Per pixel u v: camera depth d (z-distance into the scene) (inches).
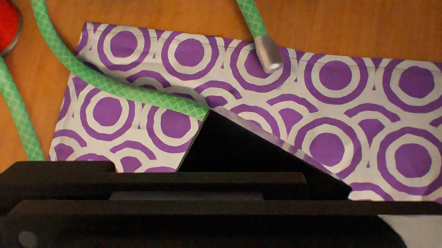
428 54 15.10
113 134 16.41
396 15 15.70
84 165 5.19
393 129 14.60
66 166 5.18
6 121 17.45
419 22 15.47
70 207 4.21
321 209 4.05
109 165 5.21
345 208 4.05
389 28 15.61
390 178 14.20
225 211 4.06
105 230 4.08
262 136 6.16
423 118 14.52
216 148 5.87
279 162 5.85
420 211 3.97
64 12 18.38
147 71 16.87
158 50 17.03
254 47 16.32
